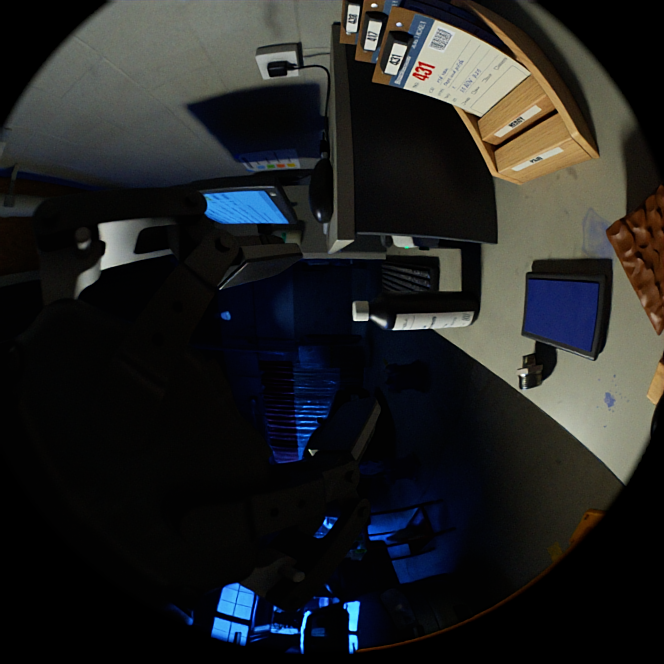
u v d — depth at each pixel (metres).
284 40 0.243
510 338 0.227
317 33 0.228
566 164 0.098
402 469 1.986
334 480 0.057
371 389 5.091
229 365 9.978
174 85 0.301
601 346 0.079
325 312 9.539
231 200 0.465
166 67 0.228
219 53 0.245
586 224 0.097
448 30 0.065
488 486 0.838
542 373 0.158
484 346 0.285
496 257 0.260
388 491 2.812
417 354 2.572
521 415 0.811
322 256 1.199
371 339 5.366
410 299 0.310
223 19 0.150
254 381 10.080
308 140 0.726
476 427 1.221
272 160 0.887
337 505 0.058
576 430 0.081
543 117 0.087
